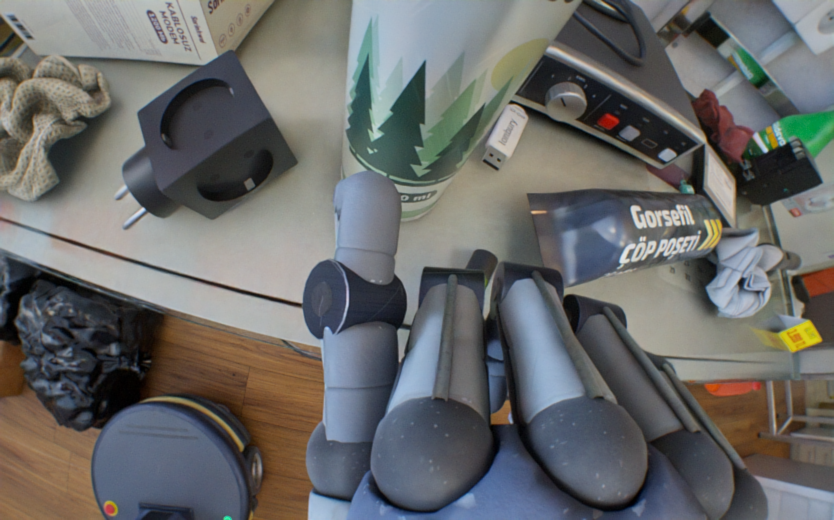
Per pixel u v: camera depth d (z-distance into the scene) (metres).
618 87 0.157
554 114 0.181
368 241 0.060
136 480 0.569
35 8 0.099
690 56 0.289
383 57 0.066
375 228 0.060
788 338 0.215
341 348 0.054
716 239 0.151
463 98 0.072
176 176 0.097
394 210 0.064
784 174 0.215
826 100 0.229
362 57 0.072
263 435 0.909
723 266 0.180
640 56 0.173
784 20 0.183
